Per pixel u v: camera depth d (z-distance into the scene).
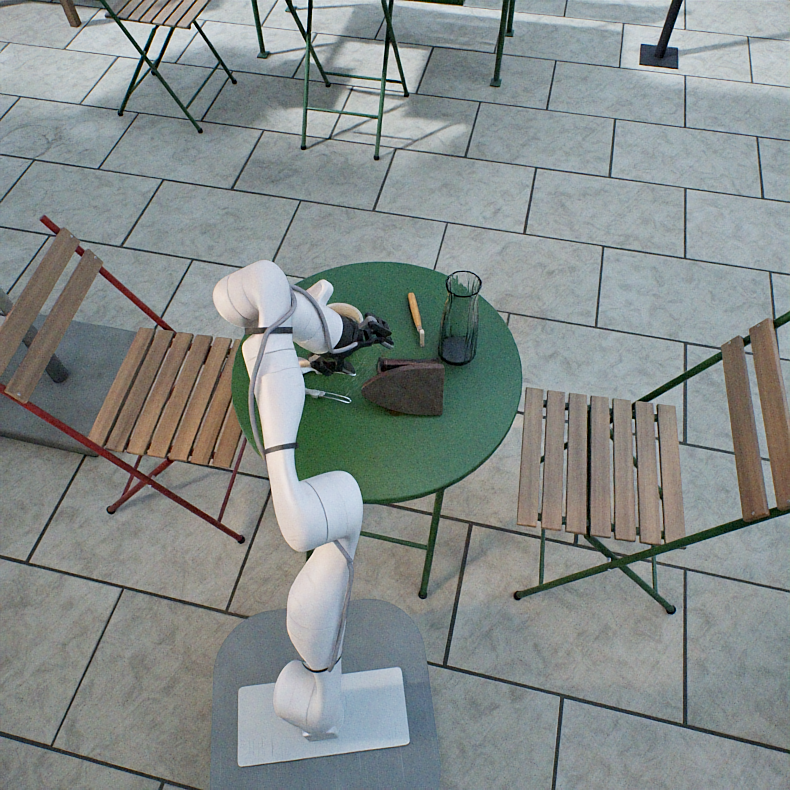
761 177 2.714
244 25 3.407
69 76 3.183
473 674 1.698
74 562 1.875
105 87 3.131
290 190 2.715
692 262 2.461
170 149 2.870
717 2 3.457
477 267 2.464
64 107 3.049
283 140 2.892
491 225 2.584
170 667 1.717
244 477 2.010
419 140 2.878
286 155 2.836
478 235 2.555
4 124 2.988
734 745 1.600
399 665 1.427
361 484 1.210
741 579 1.820
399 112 2.989
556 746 1.607
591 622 1.762
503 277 2.434
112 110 3.030
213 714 1.381
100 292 2.426
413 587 1.820
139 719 1.652
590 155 2.804
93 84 3.144
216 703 1.392
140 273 2.474
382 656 1.438
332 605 0.956
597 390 2.161
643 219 2.589
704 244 2.510
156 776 1.586
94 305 2.393
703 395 2.145
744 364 1.331
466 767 1.584
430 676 1.696
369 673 1.410
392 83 3.111
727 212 2.603
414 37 3.321
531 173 2.746
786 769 1.571
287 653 1.444
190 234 2.585
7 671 1.718
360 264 1.509
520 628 1.757
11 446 2.082
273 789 1.306
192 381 1.640
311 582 0.959
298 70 3.182
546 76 3.121
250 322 0.928
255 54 3.262
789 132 2.867
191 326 2.333
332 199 2.680
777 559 1.847
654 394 1.570
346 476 0.897
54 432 2.036
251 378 0.869
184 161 2.824
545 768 1.580
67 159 2.846
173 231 2.596
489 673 1.698
